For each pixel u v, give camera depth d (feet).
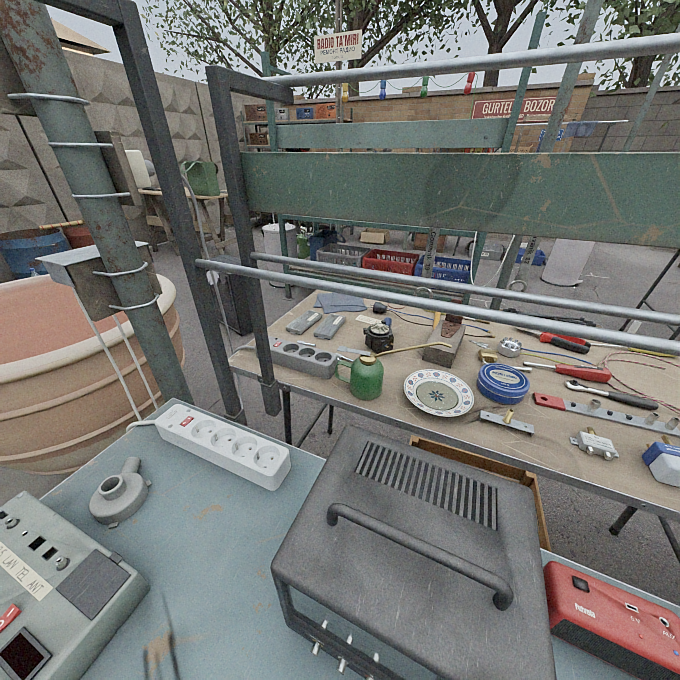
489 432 1.783
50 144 1.433
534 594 0.746
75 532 1.173
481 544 0.838
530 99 14.407
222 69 1.215
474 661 0.649
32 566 1.079
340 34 11.345
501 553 0.820
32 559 1.098
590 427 1.764
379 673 0.868
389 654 0.761
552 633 1.021
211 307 1.482
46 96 1.340
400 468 1.037
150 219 12.144
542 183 1.003
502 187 1.052
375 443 1.125
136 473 1.472
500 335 2.724
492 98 14.952
